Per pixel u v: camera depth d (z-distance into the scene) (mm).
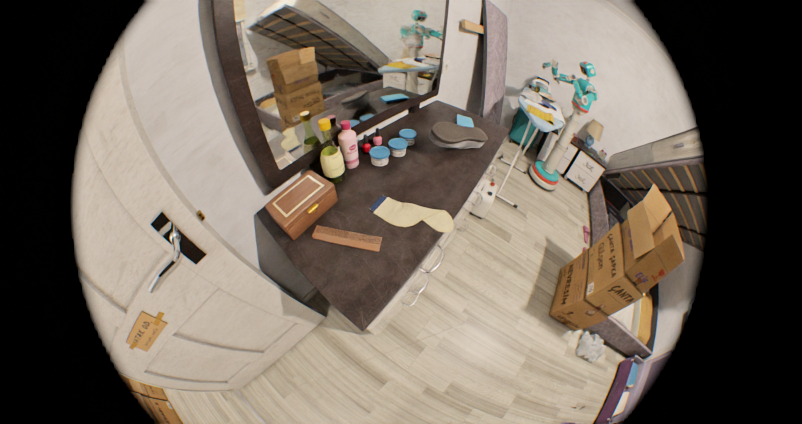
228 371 496
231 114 338
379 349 933
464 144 699
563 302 887
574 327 828
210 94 265
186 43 139
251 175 473
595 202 1465
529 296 1087
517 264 1251
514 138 2216
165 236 193
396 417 656
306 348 902
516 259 1277
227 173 404
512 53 1675
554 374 671
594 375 503
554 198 1687
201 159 322
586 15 566
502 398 663
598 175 1459
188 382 255
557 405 481
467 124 837
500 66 1315
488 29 945
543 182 1710
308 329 927
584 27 722
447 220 521
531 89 1410
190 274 267
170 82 161
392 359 895
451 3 641
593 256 806
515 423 503
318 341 939
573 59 1147
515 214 1546
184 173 293
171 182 194
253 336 569
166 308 208
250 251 584
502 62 1332
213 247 306
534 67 1604
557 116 997
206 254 290
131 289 117
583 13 579
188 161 292
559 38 1097
